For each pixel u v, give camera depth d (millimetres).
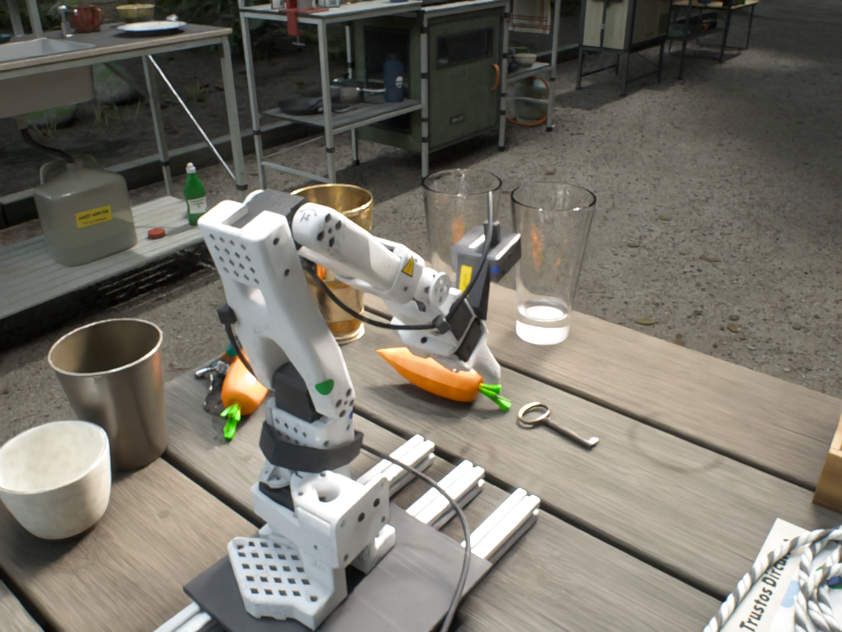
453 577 476
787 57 6644
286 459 457
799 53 6851
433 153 3986
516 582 505
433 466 613
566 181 3555
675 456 620
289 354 423
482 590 499
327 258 415
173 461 631
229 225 389
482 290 559
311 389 435
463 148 4075
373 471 578
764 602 484
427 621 446
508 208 3236
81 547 536
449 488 564
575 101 5080
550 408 683
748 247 2836
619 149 4032
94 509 533
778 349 2166
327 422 461
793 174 3630
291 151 4058
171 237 2539
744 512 560
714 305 2418
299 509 437
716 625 462
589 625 472
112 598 495
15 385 2045
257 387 670
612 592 496
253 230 372
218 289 2564
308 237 386
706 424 658
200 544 538
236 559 471
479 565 485
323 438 457
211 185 3566
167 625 451
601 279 2600
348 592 466
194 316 2392
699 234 2955
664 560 520
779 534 538
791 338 2224
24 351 2208
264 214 382
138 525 555
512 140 4210
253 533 548
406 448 602
